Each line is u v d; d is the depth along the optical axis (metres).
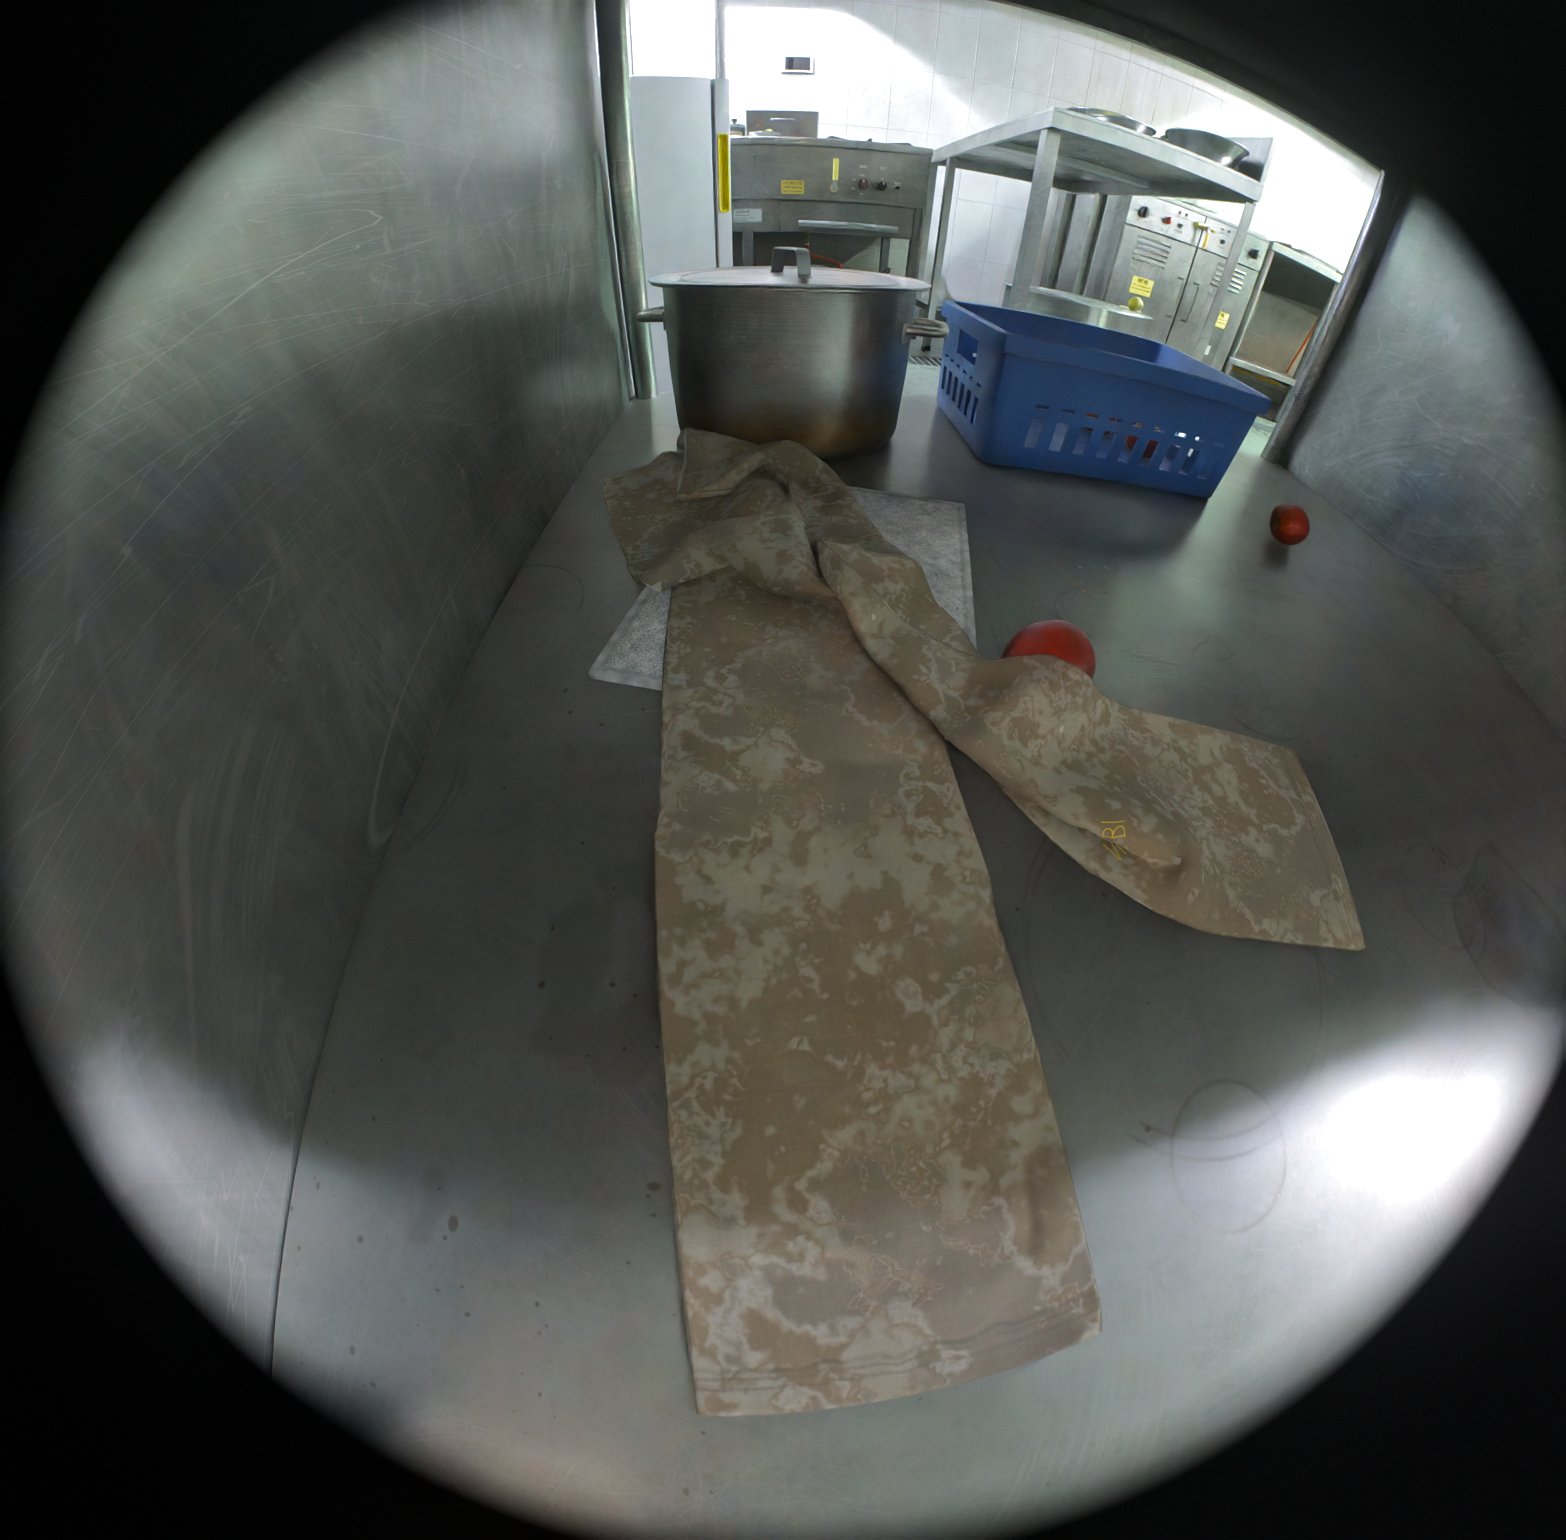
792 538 0.375
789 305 0.417
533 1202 0.153
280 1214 0.125
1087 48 1.284
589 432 0.569
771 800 0.276
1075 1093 0.185
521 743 0.297
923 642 0.329
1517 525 0.372
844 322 0.438
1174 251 1.546
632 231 0.543
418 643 0.282
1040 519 0.502
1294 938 0.220
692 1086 0.186
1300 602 0.447
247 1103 0.130
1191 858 0.237
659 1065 0.193
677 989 0.212
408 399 0.246
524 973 0.213
